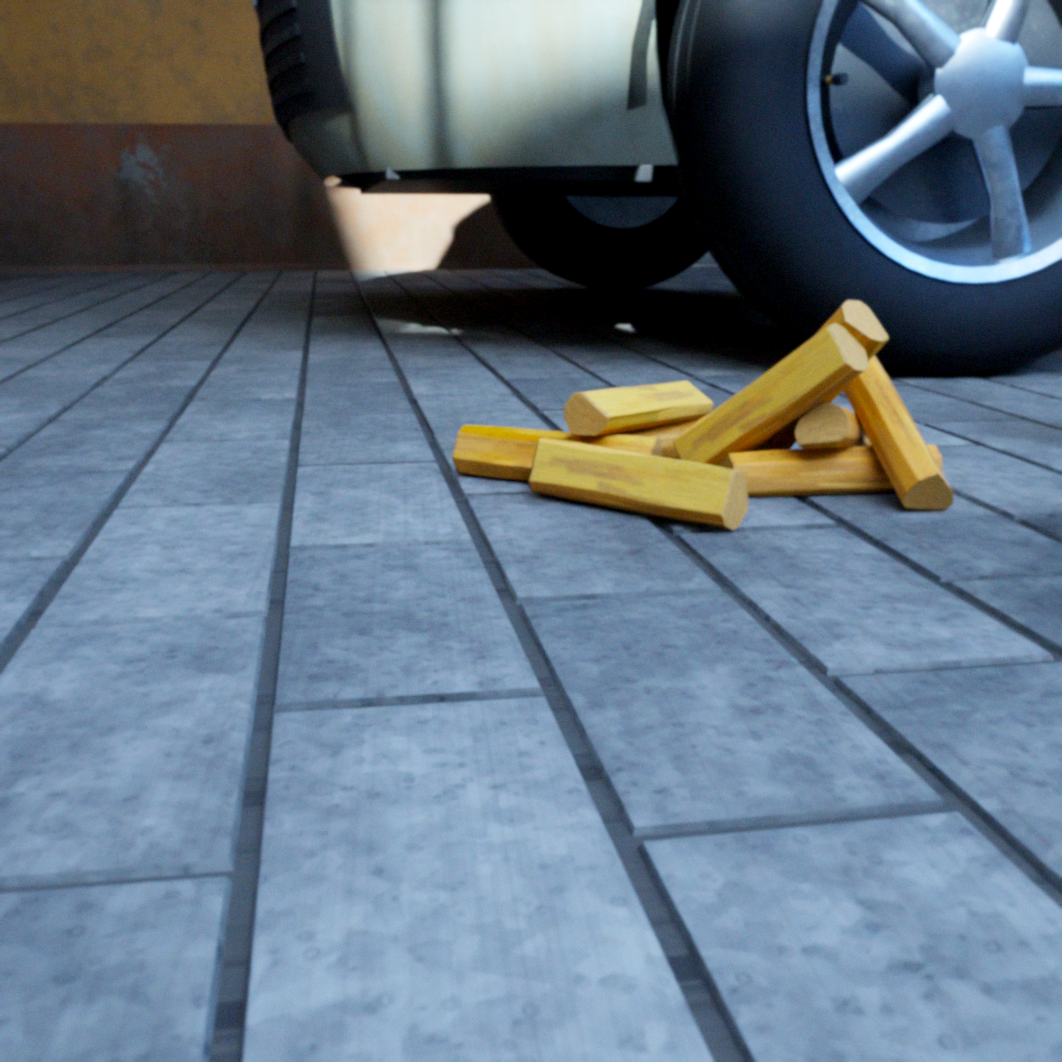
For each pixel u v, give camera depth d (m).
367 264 3.548
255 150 3.408
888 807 0.331
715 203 1.136
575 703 0.398
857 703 0.405
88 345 1.480
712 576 0.549
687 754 0.359
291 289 2.593
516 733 0.373
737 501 0.609
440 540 0.600
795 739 0.370
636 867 0.303
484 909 0.278
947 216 1.224
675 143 1.192
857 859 0.300
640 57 1.074
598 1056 0.229
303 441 0.853
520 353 1.397
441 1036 0.234
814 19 1.077
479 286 2.721
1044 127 1.217
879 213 1.287
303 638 0.455
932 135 1.134
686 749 0.363
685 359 1.351
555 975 0.253
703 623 0.474
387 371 1.233
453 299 2.294
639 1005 0.244
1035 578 0.536
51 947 0.261
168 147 3.364
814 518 0.640
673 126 1.186
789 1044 0.232
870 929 0.270
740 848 0.305
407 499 0.679
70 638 0.454
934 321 1.161
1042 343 1.190
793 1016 0.240
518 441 0.715
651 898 0.289
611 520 0.634
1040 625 0.473
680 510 0.616
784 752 0.361
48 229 3.365
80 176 3.343
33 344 1.488
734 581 0.532
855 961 0.258
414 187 1.710
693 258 2.578
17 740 0.365
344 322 1.799
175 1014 0.239
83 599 0.500
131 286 2.713
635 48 1.090
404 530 0.613
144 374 1.209
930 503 0.653
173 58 3.308
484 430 0.730
